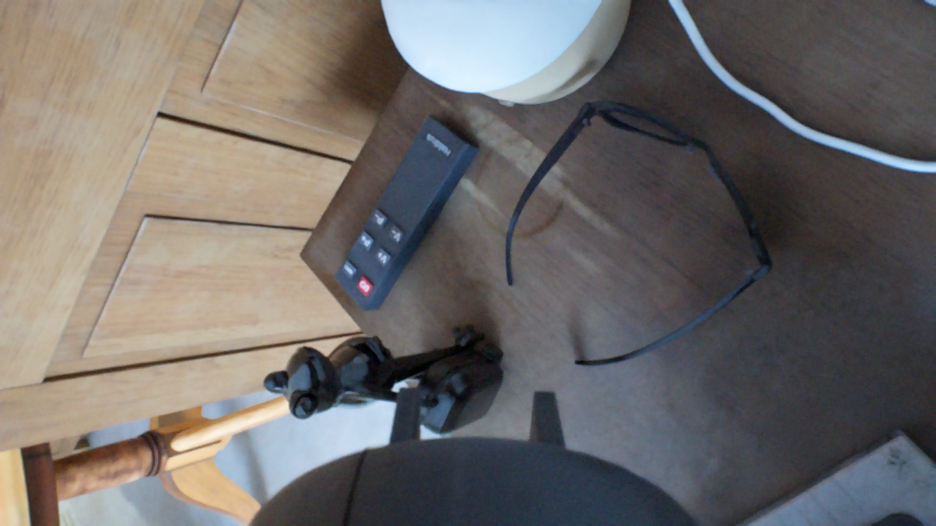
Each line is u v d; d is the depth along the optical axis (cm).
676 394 32.9
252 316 75.0
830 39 29.1
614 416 34.9
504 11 26.3
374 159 45.6
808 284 29.4
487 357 37.8
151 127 47.1
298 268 74.8
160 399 73.0
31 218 45.1
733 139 31.4
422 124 43.0
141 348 64.4
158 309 62.1
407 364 34.5
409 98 43.7
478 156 40.3
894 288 27.5
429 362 36.0
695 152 32.5
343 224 47.3
